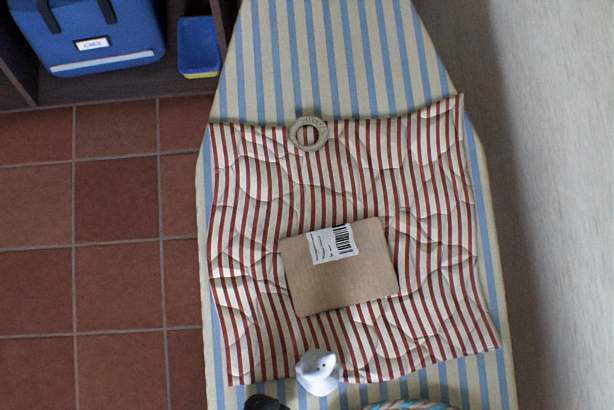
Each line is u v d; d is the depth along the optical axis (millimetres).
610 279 730
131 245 1827
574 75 784
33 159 1883
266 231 926
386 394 876
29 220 1841
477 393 877
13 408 1717
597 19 707
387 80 981
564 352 877
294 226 927
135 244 1827
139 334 1770
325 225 928
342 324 896
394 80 981
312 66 985
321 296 901
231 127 960
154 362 1753
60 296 1791
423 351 887
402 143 956
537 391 989
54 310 1782
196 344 1766
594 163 752
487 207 937
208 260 914
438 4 1425
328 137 957
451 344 890
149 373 1746
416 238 925
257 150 952
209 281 908
